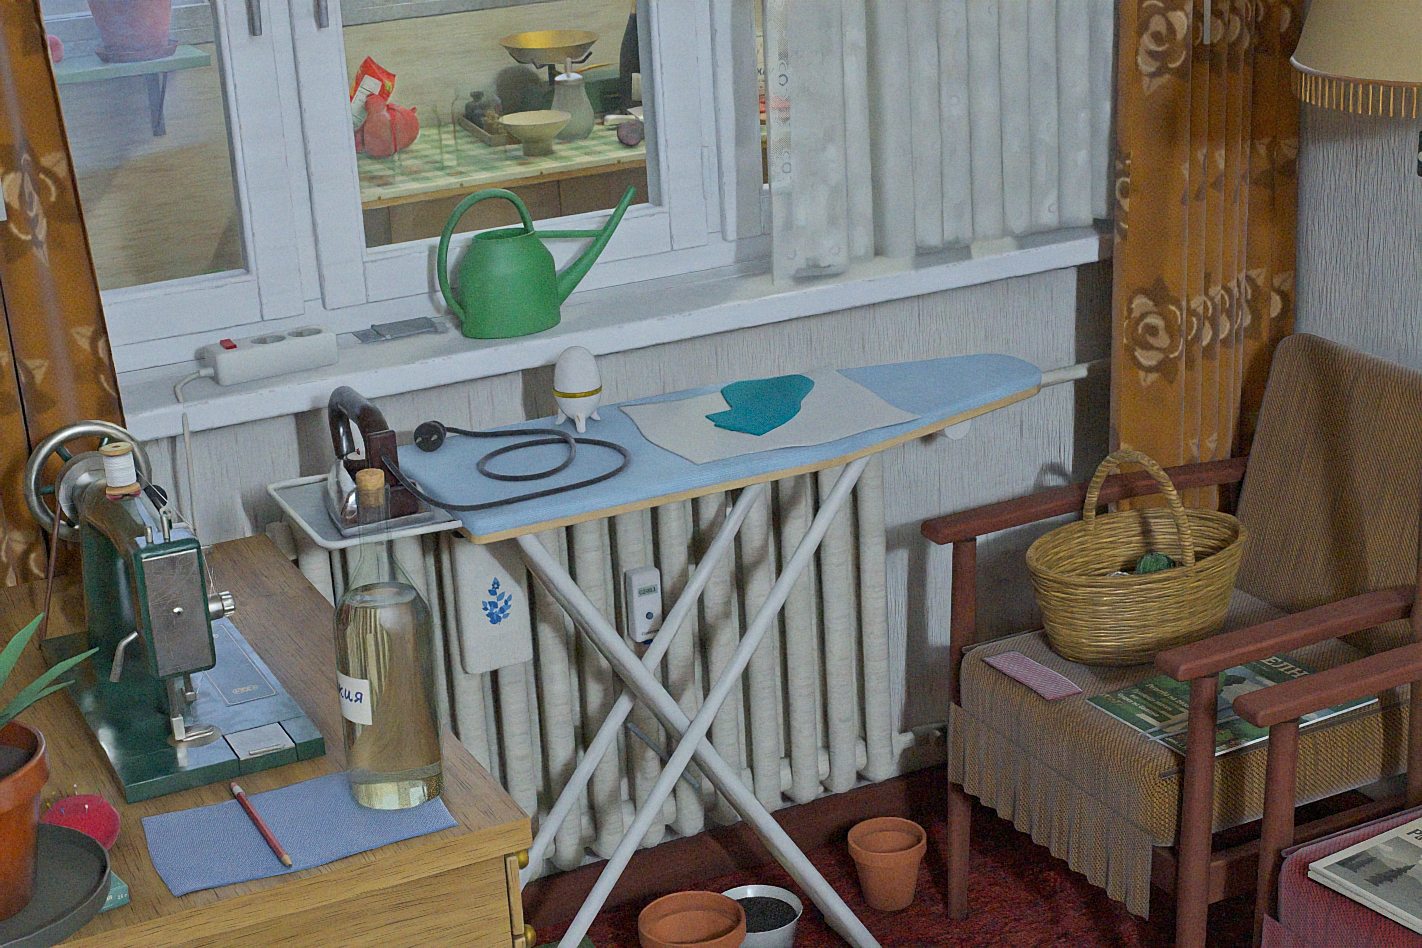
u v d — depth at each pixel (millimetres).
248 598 2435
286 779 2028
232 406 2720
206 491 2871
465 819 1939
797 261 2956
